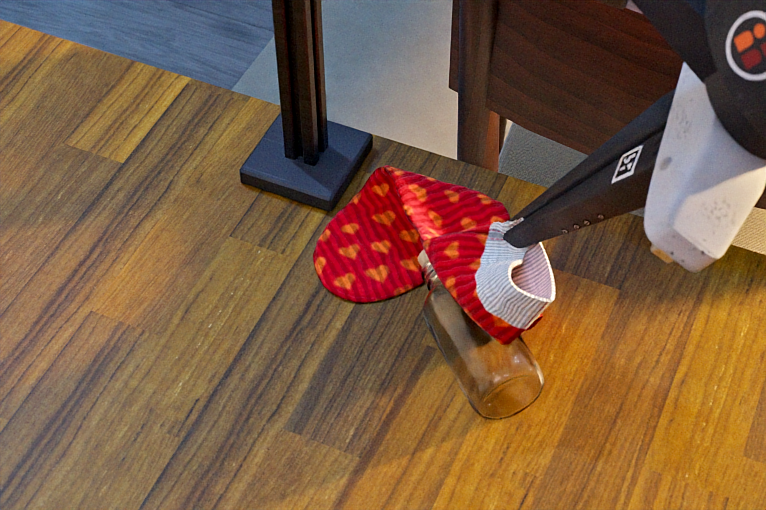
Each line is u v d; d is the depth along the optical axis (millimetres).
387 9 1989
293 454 631
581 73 788
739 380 660
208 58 1921
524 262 627
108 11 1994
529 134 1146
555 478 622
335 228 723
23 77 813
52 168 760
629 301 693
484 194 734
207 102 797
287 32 677
